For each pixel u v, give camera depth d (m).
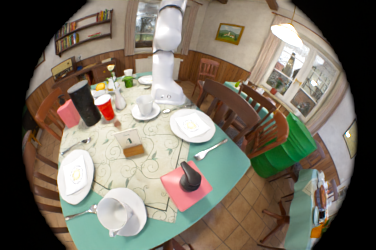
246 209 0.827
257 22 0.671
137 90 0.564
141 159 0.297
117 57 1.193
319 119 0.580
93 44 0.679
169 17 0.192
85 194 0.151
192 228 0.658
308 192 0.317
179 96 0.508
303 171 0.572
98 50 0.835
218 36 1.376
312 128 0.720
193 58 2.221
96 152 0.261
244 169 0.350
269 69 1.134
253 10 0.525
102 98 0.314
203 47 1.826
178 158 0.330
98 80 1.035
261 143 0.590
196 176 0.125
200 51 1.955
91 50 0.735
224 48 1.472
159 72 0.395
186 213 0.222
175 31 0.222
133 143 0.282
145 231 0.163
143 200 0.219
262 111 0.863
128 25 0.781
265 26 0.629
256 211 0.808
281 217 0.561
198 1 0.823
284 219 0.513
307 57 0.442
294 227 0.221
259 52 1.021
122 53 1.196
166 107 0.495
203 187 0.165
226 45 1.400
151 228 0.174
